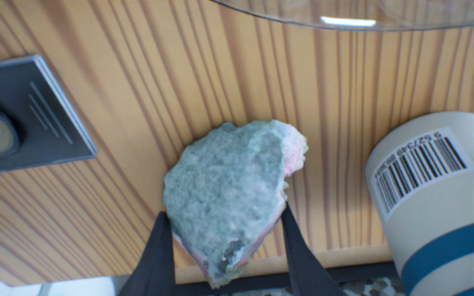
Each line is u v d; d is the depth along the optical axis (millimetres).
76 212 215
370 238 230
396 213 148
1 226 226
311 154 181
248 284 413
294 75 150
